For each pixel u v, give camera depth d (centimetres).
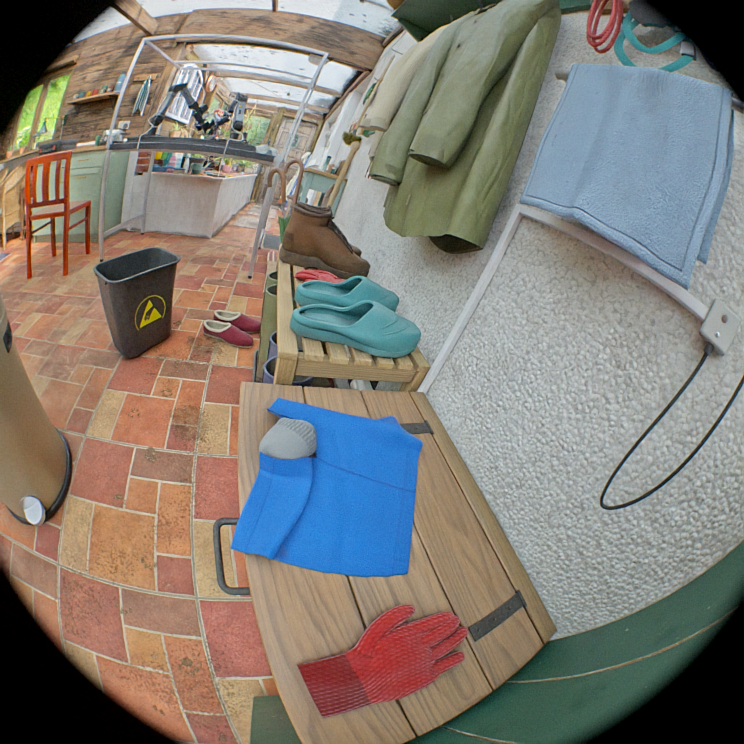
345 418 44.0
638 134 13.3
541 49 20.3
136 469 51.2
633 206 16.3
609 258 26.7
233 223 281.9
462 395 52.0
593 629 14.7
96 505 34.6
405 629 18.3
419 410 55.4
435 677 13.2
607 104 15.2
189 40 71.8
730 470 8.2
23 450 16.0
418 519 34.0
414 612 21.7
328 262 80.5
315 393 47.9
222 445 74.2
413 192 51.6
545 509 31.4
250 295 157.1
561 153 23.3
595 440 27.1
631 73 9.0
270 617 16.6
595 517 23.8
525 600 24.5
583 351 30.6
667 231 13.7
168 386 80.1
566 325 33.4
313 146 429.9
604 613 15.3
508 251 44.0
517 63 23.3
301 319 47.5
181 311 116.6
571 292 32.7
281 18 91.6
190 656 19.9
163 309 87.1
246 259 202.2
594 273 29.1
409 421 51.2
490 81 26.9
